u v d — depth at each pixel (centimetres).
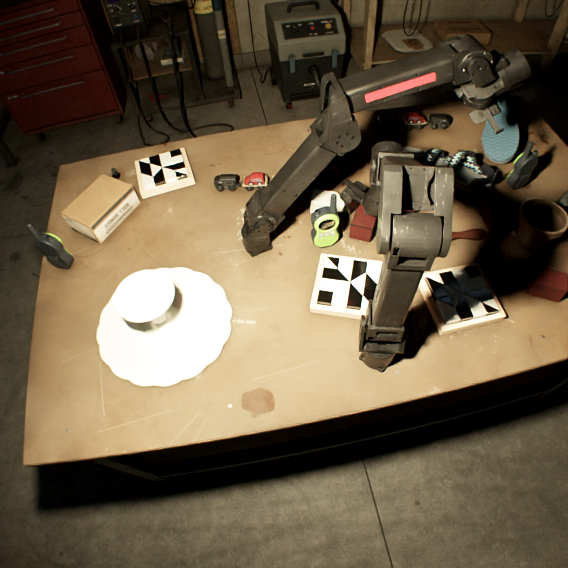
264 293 92.6
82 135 258.3
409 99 260.9
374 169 72.8
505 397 135.0
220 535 133.1
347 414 78.0
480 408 133.7
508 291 89.8
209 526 134.9
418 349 83.7
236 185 108.2
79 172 118.6
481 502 134.1
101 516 136.9
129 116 265.8
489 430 148.0
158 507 138.7
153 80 265.1
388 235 51.0
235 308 90.9
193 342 86.2
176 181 110.4
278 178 83.4
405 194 52.7
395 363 82.3
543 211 93.3
